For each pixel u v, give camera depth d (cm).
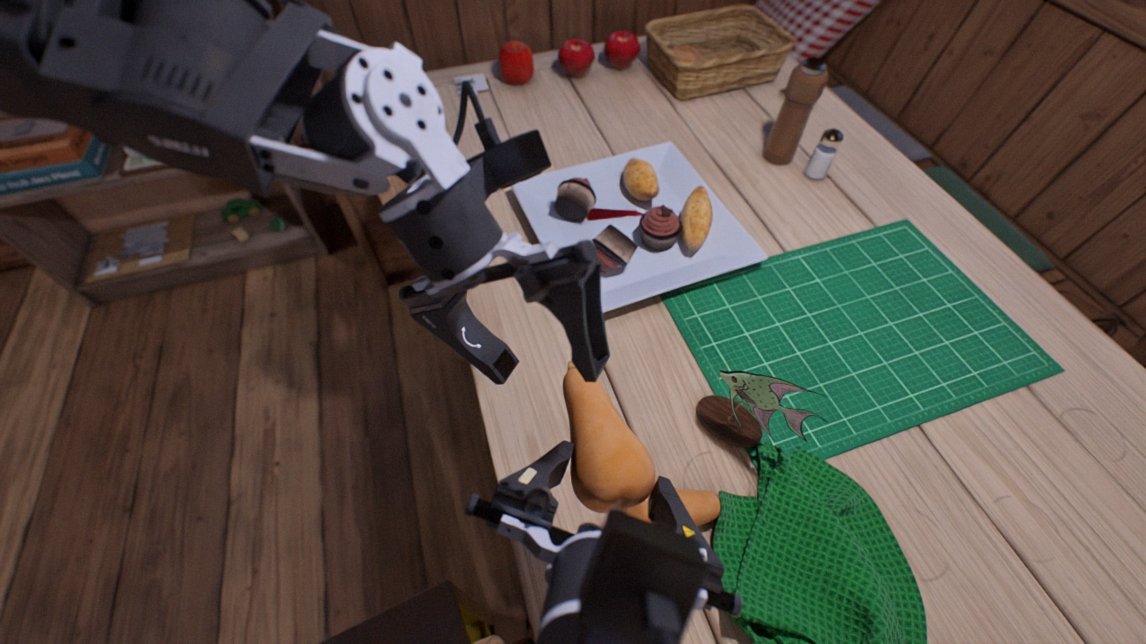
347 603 116.8
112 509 129.4
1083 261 112.2
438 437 140.3
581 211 77.9
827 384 64.2
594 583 19.8
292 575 120.3
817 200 84.8
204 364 154.4
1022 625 49.1
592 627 19.9
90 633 113.6
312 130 26.4
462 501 130.1
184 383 150.6
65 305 168.0
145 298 169.6
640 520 21.5
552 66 110.5
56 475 134.6
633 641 19.8
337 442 139.6
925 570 52.0
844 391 63.7
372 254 158.5
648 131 96.3
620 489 36.6
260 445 139.3
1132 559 52.5
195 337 160.3
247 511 129.0
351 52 27.1
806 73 77.6
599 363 33.7
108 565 121.8
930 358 66.4
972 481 57.3
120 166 139.1
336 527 126.6
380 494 131.3
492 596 117.5
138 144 23.9
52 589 118.8
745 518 54.6
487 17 153.5
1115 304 108.3
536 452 59.5
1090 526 54.4
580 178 78.8
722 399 62.3
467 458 136.8
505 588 118.4
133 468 135.6
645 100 102.5
